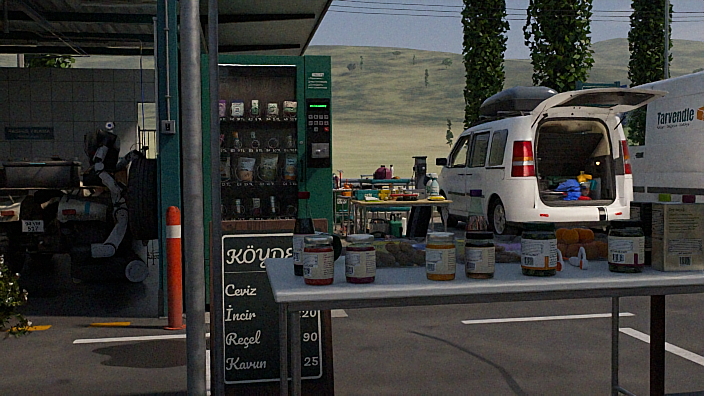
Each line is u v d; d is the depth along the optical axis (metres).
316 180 4.820
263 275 2.784
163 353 3.660
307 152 4.800
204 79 4.664
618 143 8.975
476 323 4.302
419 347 3.730
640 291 1.626
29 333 4.095
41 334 4.131
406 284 1.557
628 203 8.892
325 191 4.834
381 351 3.655
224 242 2.784
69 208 6.299
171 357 3.578
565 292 1.594
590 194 9.448
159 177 4.535
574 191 9.031
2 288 4.020
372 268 1.576
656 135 10.595
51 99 10.016
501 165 9.161
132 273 6.076
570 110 8.822
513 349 3.667
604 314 4.524
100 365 3.445
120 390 3.042
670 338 3.869
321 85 4.800
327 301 1.499
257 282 2.775
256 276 2.779
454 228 11.468
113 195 6.195
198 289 1.111
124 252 7.802
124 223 6.206
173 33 4.493
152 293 5.511
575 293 1.598
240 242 2.795
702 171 9.521
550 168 9.469
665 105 10.411
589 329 4.108
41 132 10.006
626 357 3.488
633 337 3.901
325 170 4.828
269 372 2.714
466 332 4.065
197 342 1.113
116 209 6.219
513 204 8.777
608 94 7.837
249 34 7.005
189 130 1.098
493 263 1.626
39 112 9.995
